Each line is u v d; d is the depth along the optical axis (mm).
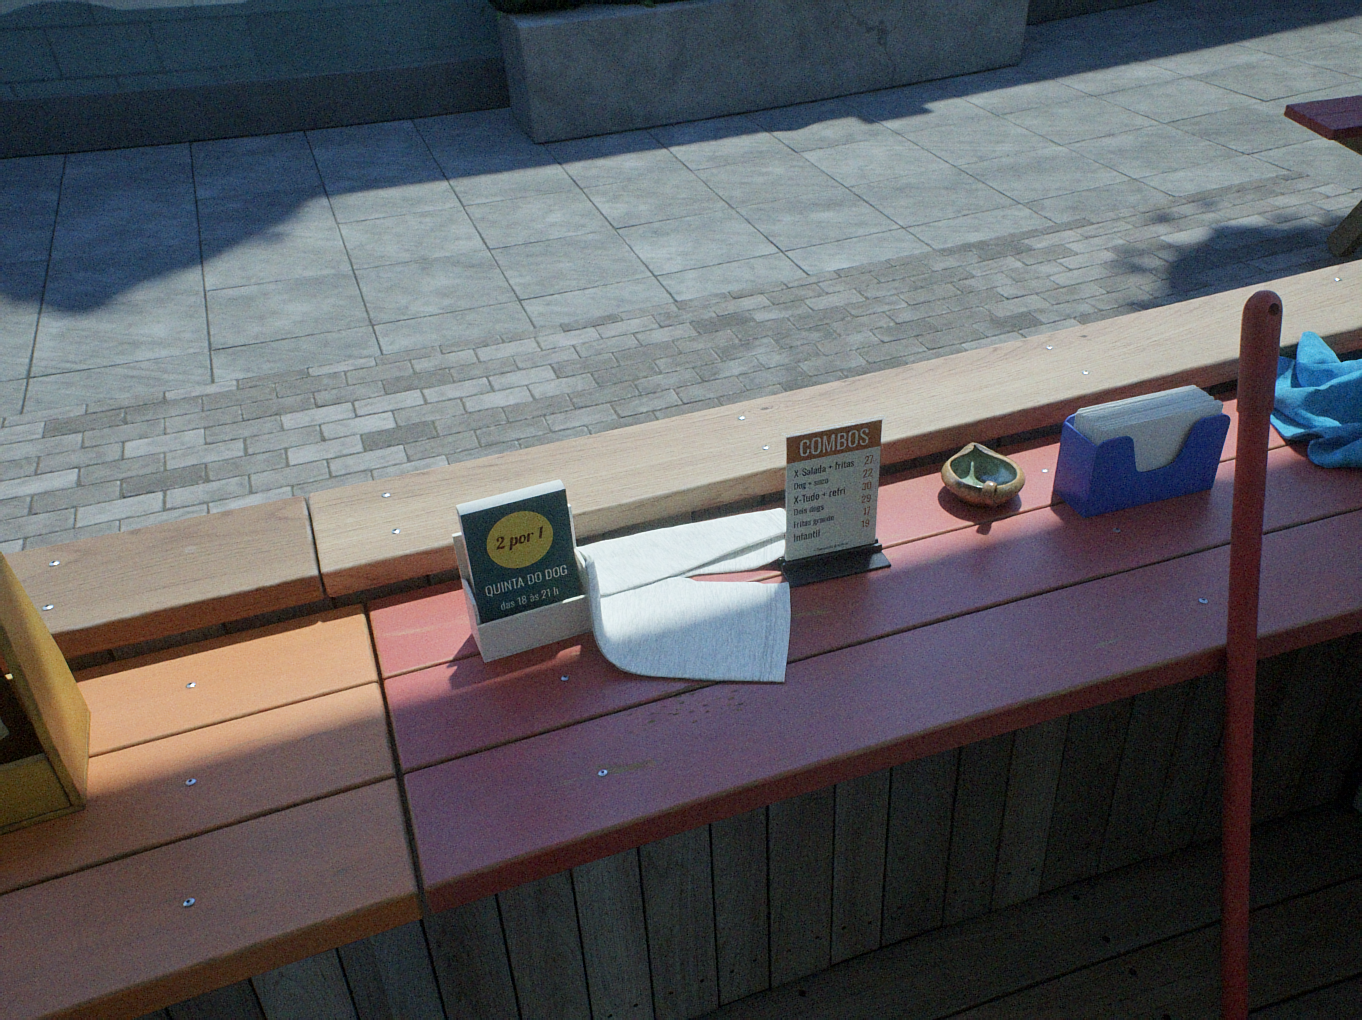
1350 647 1906
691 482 1276
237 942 885
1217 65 5936
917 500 1316
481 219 4802
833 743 1015
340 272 4395
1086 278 4055
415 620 1180
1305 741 2014
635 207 4849
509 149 5522
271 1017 1518
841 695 1063
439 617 1182
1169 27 6559
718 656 1106
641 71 5543
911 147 5282
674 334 3875
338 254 4541
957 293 4020
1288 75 5706
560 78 5436
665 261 4381
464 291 4225
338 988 1533
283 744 1048
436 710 1072
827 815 1696
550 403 3522
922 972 1906
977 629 1130
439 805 979
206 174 5324
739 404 1414
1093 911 1989
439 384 3653
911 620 1145
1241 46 6172
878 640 1123
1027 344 1503
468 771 1008
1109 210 4539
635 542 1246
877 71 5946
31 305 4211
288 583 1165
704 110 5742
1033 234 4399
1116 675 1072
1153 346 1479
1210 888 2021
